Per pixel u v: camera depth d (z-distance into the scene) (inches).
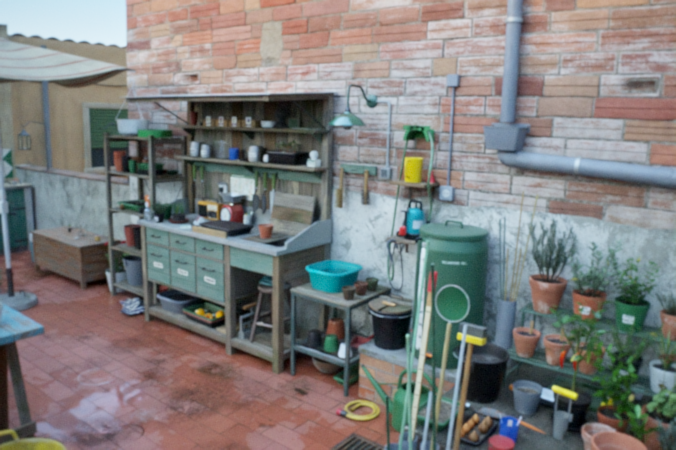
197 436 118.47
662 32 103.57
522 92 121.81
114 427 120.47
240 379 145.87
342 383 145.16
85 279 216.62
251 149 165.82
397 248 147.11
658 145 106.72
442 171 136.28
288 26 160.06
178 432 119.71
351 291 135.35
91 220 243.21
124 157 196.28
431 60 134.29
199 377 146.16
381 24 141.15
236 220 175.33
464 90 129.99
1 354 104.77
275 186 166.80
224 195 174.50
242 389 140.43
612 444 82.95
